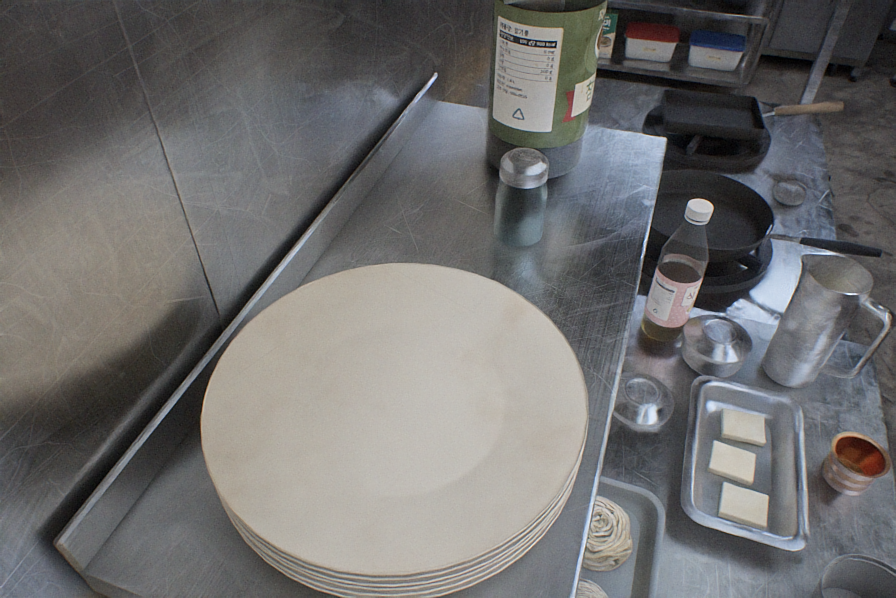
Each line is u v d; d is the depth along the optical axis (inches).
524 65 23.49
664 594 33.04
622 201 25.78
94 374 14.69
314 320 18.54
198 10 15.21
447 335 18.51
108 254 14.27
